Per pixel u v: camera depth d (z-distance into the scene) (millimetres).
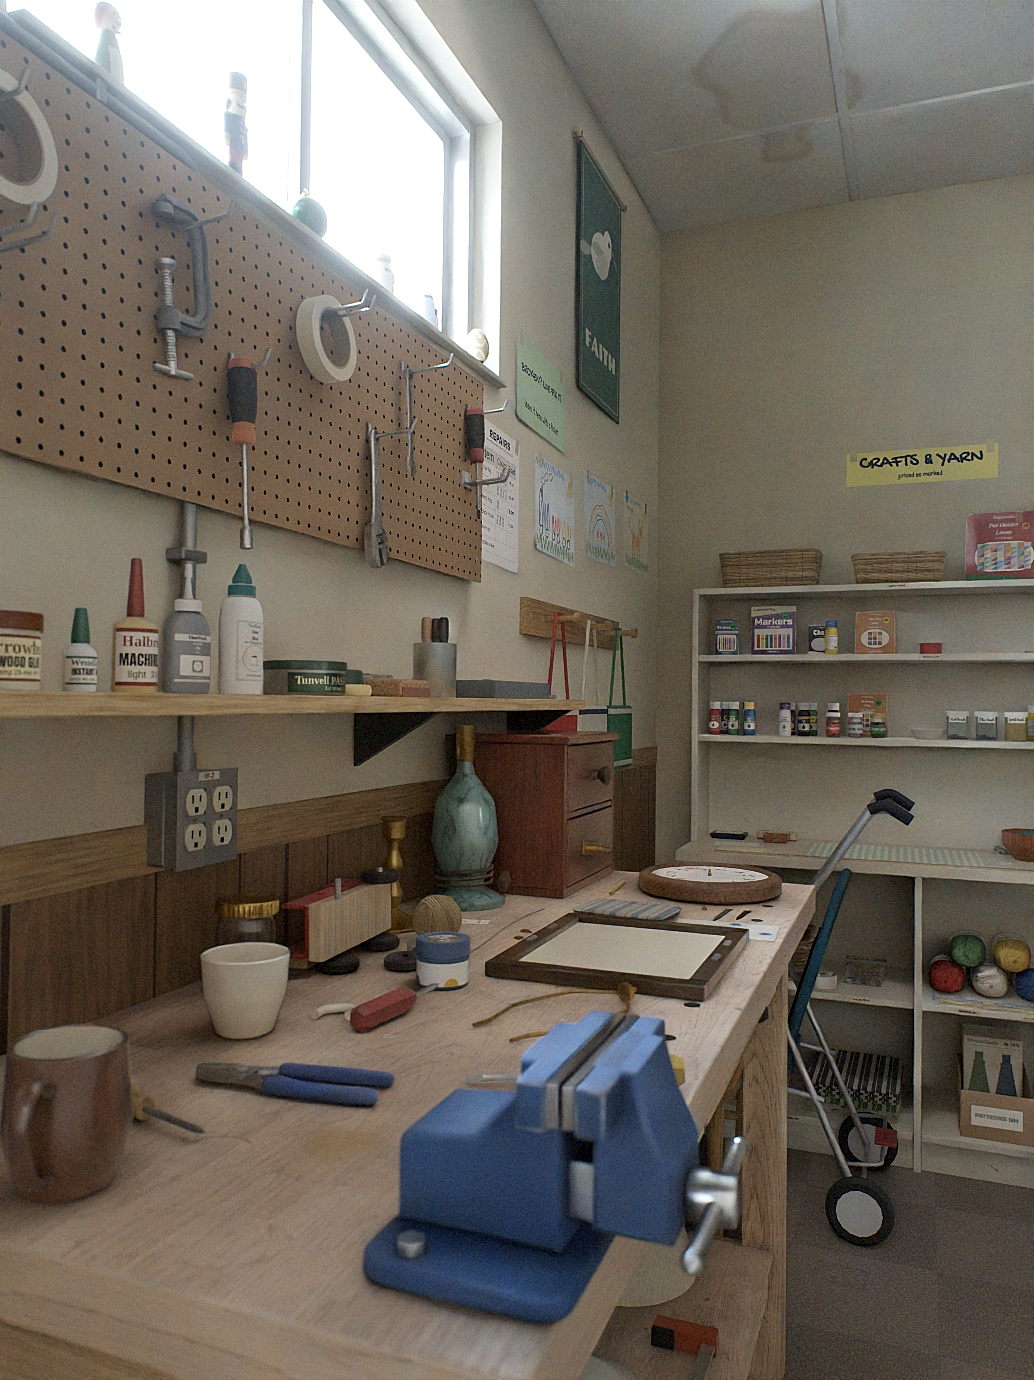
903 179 2984
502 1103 665
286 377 1345
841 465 3128
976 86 2533
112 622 1090
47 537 1008
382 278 1636
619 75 2503
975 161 2881
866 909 3068
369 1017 1032
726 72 2487
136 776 1124
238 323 1250
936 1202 2502
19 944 977
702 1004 1141
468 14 1935
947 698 2998
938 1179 2623
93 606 1065
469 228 2081
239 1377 565
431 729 1801
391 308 1656
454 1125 633
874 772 3068
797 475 3175
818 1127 2770
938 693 3007
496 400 2069
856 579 2947
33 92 961
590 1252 599
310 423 1398
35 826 996
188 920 1202
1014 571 2839
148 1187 702
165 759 1167
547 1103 565
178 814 1117
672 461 3320
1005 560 2849
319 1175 722
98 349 1038
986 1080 2785
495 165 2092
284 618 1384
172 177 1139
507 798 1779
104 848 1073
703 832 3165
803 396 3173
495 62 2058
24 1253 623
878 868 2690
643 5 2251
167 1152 756
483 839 1652
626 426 2979
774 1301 1811
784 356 3197
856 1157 2669
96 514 1068
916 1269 2204
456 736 1698
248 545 1212
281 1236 640
